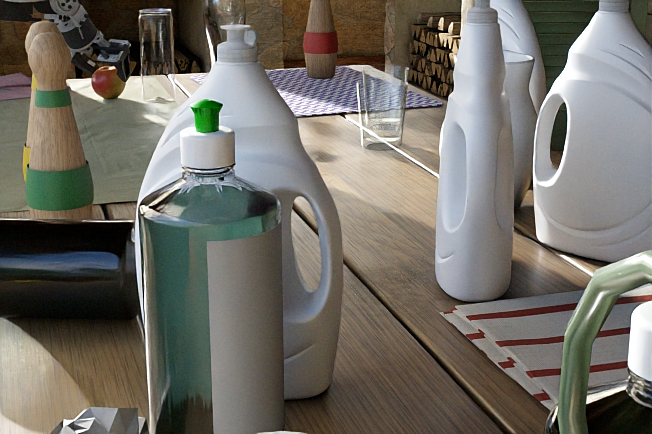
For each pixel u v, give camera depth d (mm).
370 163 1503
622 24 1055
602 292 179
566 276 1063
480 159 947
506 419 778
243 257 642
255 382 669
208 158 646
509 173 994
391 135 1567
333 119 1790
